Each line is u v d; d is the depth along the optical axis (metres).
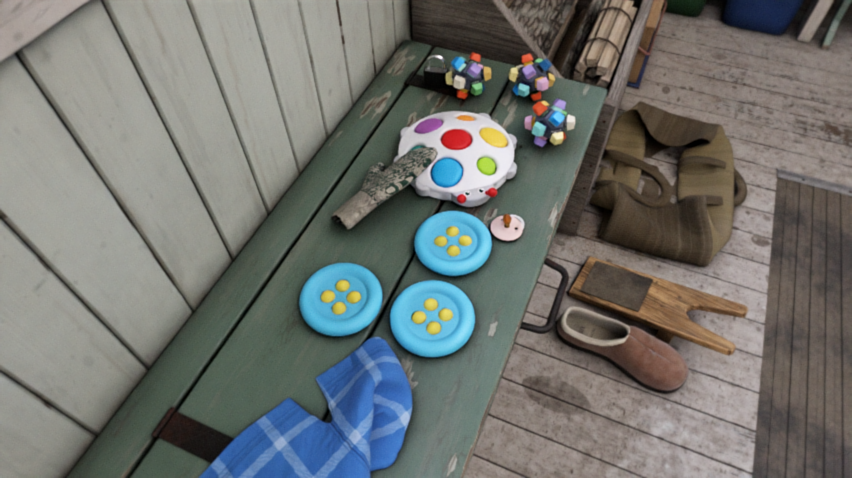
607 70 1.137
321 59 0.843
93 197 0.538
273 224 0.822
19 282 0.493
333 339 0.708
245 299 0.746
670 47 1.836
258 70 0.711
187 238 0.685
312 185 0.867
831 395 1.123
